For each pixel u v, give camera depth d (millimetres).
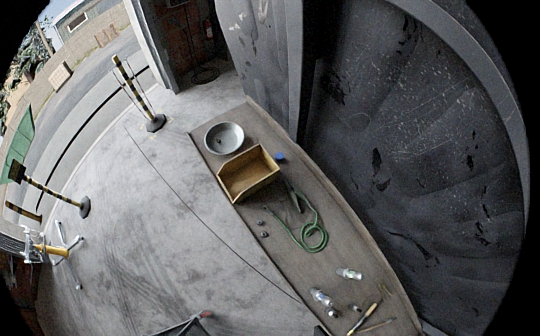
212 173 534
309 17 157
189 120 1717
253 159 559
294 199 497
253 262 1205
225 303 1073
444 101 99
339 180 552
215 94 1875
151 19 901
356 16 125
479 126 57
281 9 213
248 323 1009
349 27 151
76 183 1411
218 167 550
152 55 1410
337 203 506
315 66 286
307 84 303
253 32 347
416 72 115
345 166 456
